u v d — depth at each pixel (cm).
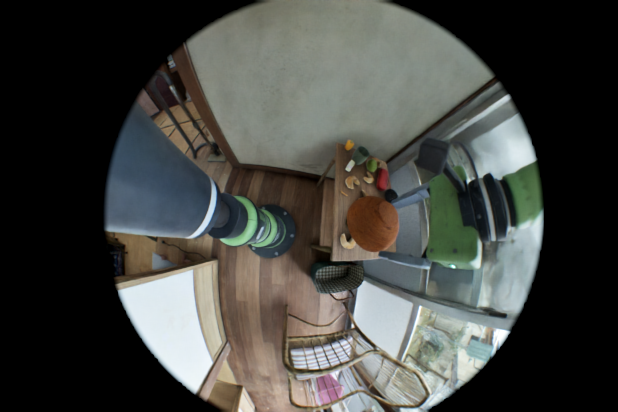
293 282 76.1
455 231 5.5
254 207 28.2
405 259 11.1
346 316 80.3
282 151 67.4
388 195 49.0
